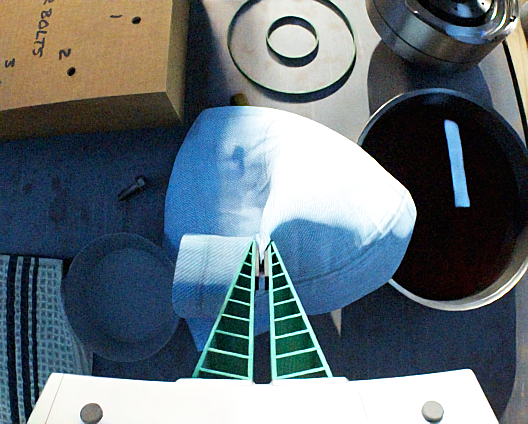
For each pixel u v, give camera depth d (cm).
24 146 37.8
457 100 36.0
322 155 26.7
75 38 30.9
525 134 41.1
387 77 40.4
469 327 36.6
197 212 34.1
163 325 35.2
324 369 12.1
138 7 31.5
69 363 33.6
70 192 37.3
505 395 35.6
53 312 34.4
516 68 41.6
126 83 30.3
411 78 40.6
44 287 34.7
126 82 30.3
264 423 7.9
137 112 34.1
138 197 37.5
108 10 31.4
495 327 36.7
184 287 20.1
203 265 20.4
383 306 36.7
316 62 40.4
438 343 36.3
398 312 36.7
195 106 39.1
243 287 17.5
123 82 30.3
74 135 38.2
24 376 33.1
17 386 32.9
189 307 21.4
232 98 37.7
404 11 32.3
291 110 39.4
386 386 8.8
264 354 35.6
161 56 30.8
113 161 37.9
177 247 34.9
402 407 8.1
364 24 41.4
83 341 32.3
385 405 8.2
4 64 30.4
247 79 39.7
